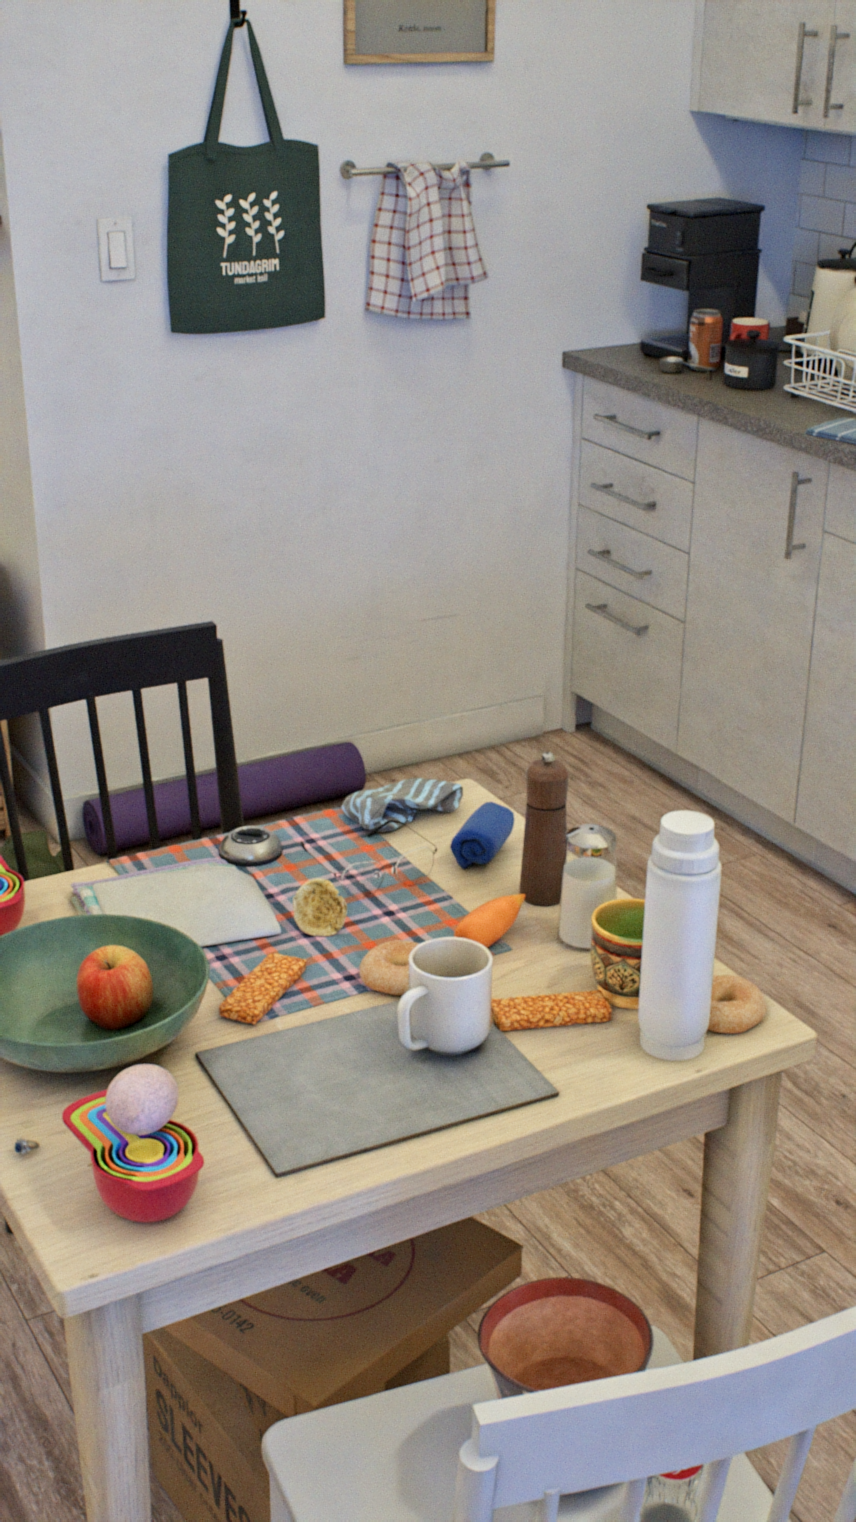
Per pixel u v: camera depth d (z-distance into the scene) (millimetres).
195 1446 2121
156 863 2180
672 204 3874
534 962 1981
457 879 2153
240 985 1904
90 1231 1568
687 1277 2625
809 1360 1255
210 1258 1565
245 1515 2026
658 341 3973
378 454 3904
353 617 4022
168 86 3402
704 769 3935
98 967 1831
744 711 3770
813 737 3591
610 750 4307
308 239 3612
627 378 3841
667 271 3865
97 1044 1706
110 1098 1576
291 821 2281
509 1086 1758
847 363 3594
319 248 3636
